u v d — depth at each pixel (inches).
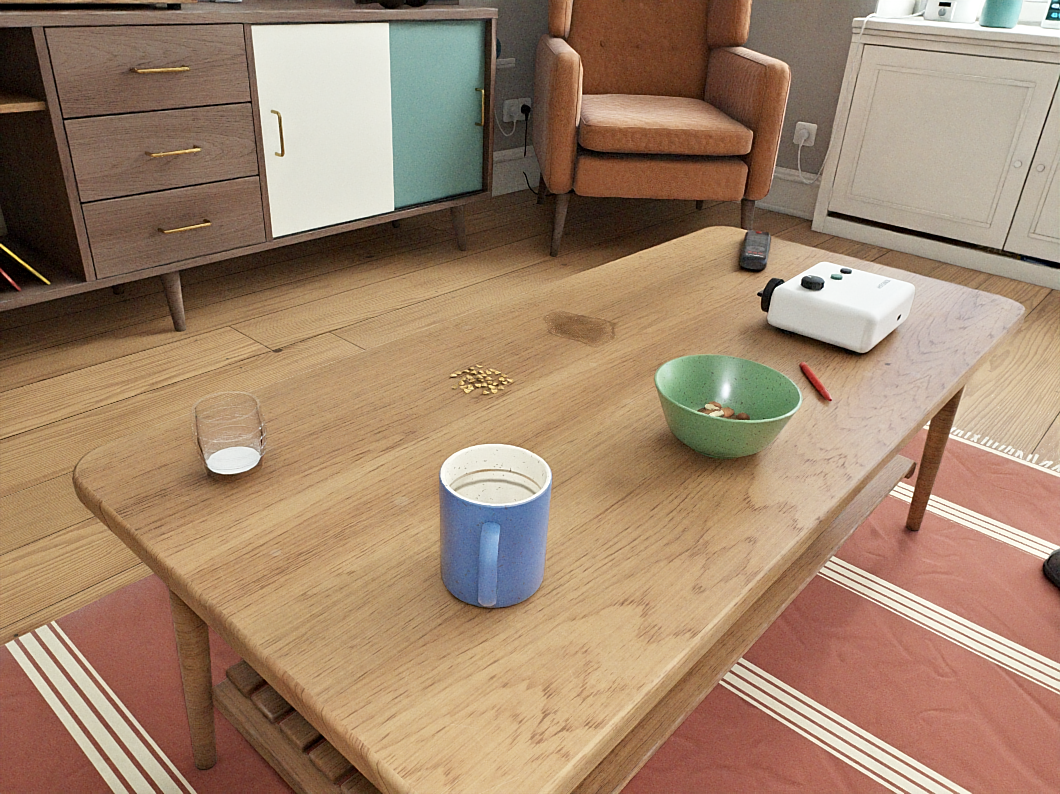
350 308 86.55
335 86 81.26
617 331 42.23
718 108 112.85
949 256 110.08
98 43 63.80
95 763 37.31
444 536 23.46
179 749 38.15
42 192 69.56
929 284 51.15
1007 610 49.42
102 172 67.31
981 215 105.91
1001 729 41.51
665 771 38.37
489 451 24.69
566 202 101.97
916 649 46.19
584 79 116.54
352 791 30.51
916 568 52.50
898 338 43.23
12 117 68.54
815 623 47.60
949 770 39.19
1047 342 87.66
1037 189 100.86
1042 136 98.74
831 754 39.70
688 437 30.94
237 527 26.58
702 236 57.89
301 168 81.58
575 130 97.18
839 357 40.72
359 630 22.83
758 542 27.22
